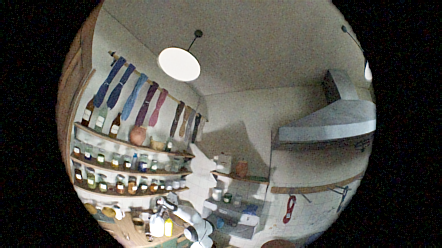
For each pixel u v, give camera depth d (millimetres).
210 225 409
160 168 1177
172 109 1456
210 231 368
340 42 339
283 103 1234
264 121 1276
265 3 451
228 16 641
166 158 1296
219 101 1789
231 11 593
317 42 541
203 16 666
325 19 277
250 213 668
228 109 1631
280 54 867
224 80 1497
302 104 1087
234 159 1258
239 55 1029
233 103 1632
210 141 1543
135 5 442
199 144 1614
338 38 324
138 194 687
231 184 1126
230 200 917
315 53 659
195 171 1437
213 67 1281
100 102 422
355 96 415
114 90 511
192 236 291
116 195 461
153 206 923
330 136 318
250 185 1020
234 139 1378
